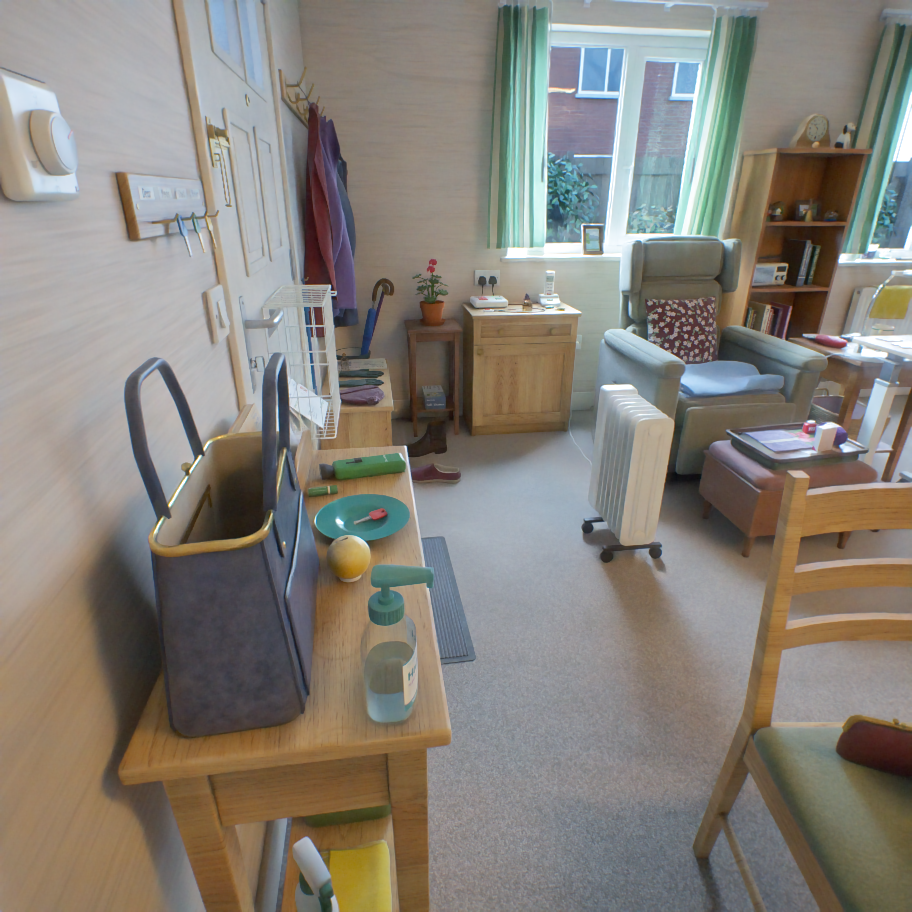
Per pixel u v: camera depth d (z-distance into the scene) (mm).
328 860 996
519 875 1170
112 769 541
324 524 855
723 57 2943
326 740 534
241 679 517
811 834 803
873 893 723
